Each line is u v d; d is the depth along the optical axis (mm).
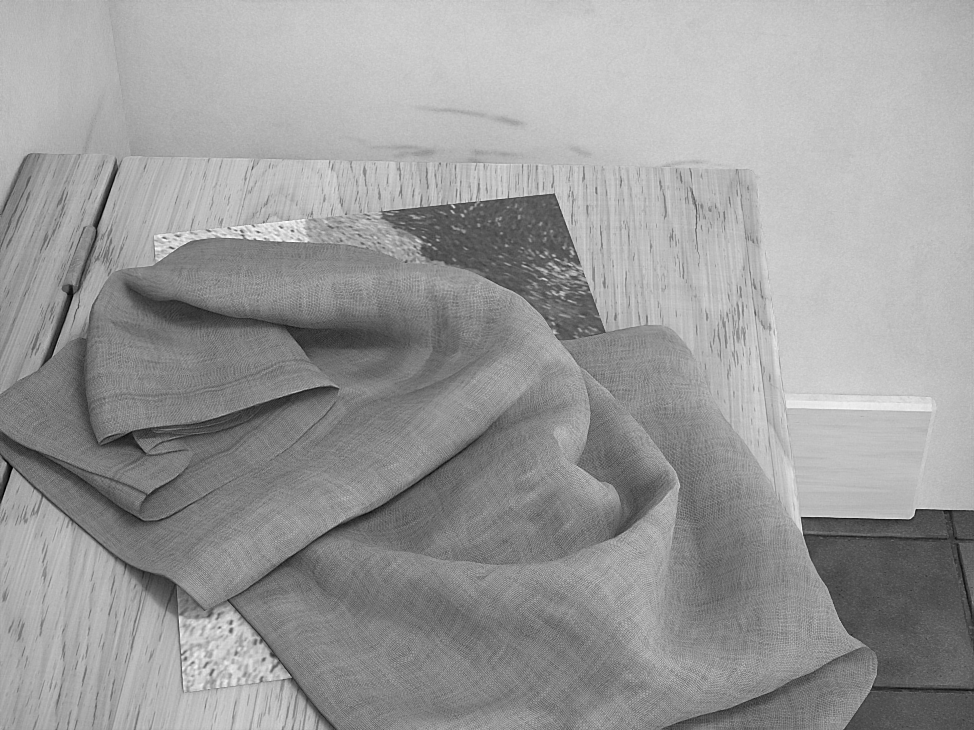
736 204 954
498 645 694
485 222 939
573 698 673
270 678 705
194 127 1235
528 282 900
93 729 688
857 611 1351
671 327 875
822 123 1212
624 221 942
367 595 718
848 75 1188
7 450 806
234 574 723
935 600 1360
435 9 1170
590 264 914
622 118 1216
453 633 702
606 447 773
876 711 1278
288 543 732
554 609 678
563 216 946
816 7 1158
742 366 852
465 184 969
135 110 1228
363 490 750
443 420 771
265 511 740
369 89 1210
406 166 982
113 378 808
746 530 741
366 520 768
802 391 1362
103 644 720
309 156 1246
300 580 741
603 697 667
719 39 1175
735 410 828
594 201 956
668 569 742
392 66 1198
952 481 1414
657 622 686
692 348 862
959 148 1220
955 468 1405
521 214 945
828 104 1203
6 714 693
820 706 691
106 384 805
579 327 872
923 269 1286
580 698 672
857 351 1335
